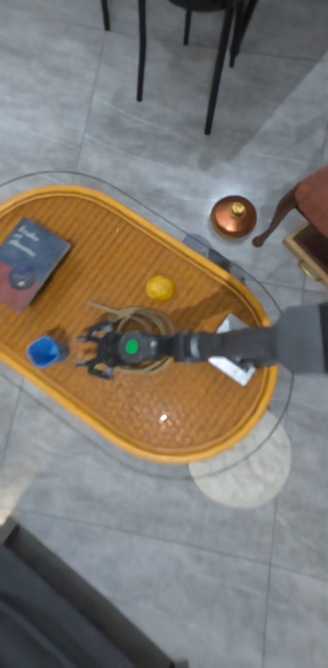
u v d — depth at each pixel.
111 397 0.707
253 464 0.864
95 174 1.316
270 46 1.385
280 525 1.116
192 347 0.454
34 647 0.805
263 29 1.397
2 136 1.345
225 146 1.326
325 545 1.107
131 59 1.388
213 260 1.243
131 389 0.710
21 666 0.756
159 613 1.085
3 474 1.152
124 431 0.697
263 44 1.387
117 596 1.093
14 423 1.177
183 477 1.142
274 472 0.858
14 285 0.653
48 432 1.171
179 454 0.685
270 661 1.065
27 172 1.321
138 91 1.313
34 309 0.736
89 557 1.110
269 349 0.329
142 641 1.075
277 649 1.069
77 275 0.743
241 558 1.104
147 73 1.378
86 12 1.419
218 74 1.101
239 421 0.694
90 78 1.378
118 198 1.299
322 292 1.232
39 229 0.671
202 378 0.710
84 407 0.699
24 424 1.176
